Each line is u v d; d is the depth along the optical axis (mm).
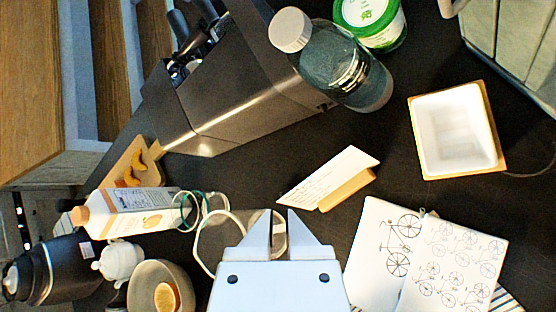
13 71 1532
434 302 453
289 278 174
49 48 1332
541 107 409
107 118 1641
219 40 572
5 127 1523
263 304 158
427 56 502
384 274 499
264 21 481
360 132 551
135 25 2124
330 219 567
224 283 172
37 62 1387
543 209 410
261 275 176
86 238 930
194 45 534
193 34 525
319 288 166
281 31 327
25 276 797
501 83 446
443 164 448
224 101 502
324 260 186
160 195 715
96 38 1781
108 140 1617
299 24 316
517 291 417
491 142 405
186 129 540
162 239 807
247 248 203
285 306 156
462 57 476
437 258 456
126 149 929
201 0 629
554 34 256
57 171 1520
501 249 416
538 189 415
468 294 430
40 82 1351
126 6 1734
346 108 569
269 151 651
